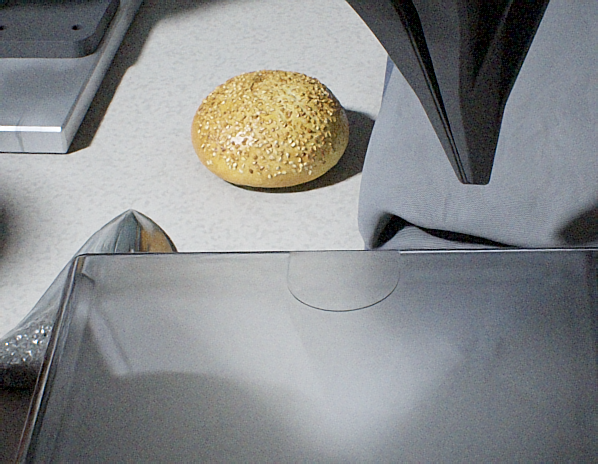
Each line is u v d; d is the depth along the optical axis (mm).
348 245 718
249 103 753
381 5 530
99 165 786
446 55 536
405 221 631
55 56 846
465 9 521
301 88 761
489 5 553
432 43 535
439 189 623
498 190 626
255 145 743
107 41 860
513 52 572
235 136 747
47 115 798
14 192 771
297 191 756
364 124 801
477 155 566
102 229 734
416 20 540
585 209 618
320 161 749
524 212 614
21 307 696
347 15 897
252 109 750
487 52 554
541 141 667
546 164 648
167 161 784
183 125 811
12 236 740
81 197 763
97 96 841
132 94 840
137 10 915
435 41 534
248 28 892
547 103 694
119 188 768
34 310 685
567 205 620
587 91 702
